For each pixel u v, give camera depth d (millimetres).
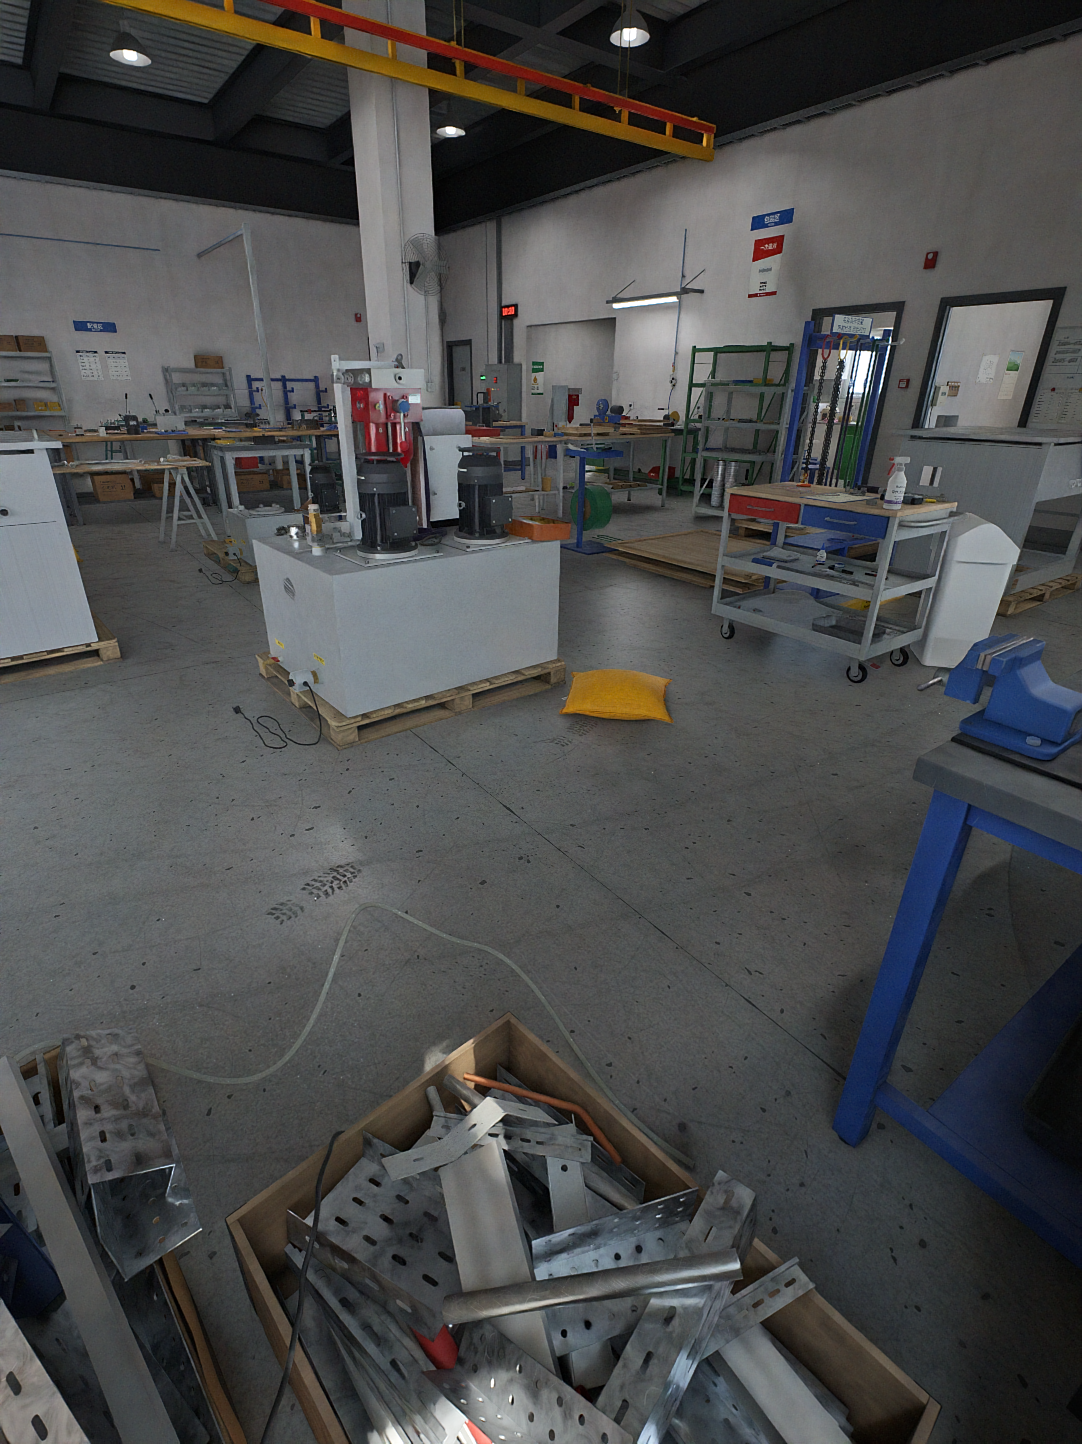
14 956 1784
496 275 12215
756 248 8284
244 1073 1486
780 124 7588
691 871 2119
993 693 1059
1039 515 6647
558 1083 1189
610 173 9532
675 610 4610
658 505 8741
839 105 7069
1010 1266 1169
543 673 3338
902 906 1124
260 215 11645
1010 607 4499
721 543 3866
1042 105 5914
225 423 10055
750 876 2099
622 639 4070
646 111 6788
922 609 3573
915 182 6803
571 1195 985
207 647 3893
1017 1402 1012
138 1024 1597
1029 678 1030
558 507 7781
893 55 6693
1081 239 5921
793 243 7915
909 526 3067
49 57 8021
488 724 3031
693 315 9221
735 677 3547
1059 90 5805
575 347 14099
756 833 2303
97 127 10122
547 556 3171
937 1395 1018
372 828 2312
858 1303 1120
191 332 11660
